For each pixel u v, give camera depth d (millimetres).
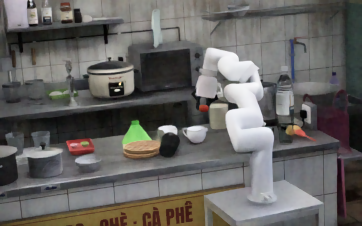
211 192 3295
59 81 5198
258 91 3234
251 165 3050
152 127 5481
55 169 3153
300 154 3390
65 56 5182
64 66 5196
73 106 4738
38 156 3122
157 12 5135
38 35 5098
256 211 2978
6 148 3141
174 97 4873
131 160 3315
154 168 3182
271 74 5659
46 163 3126
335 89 5497
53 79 5194
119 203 3185
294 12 5305
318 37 5702
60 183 3076
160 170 3190
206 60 3599
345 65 5822
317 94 5255
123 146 3546
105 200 3170
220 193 3209
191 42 5240
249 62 3299
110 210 3178
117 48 5275
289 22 5606
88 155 3434
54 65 5174
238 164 3311
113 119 5382
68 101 4785
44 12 4950
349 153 3742
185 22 5375
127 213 3203
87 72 4887
